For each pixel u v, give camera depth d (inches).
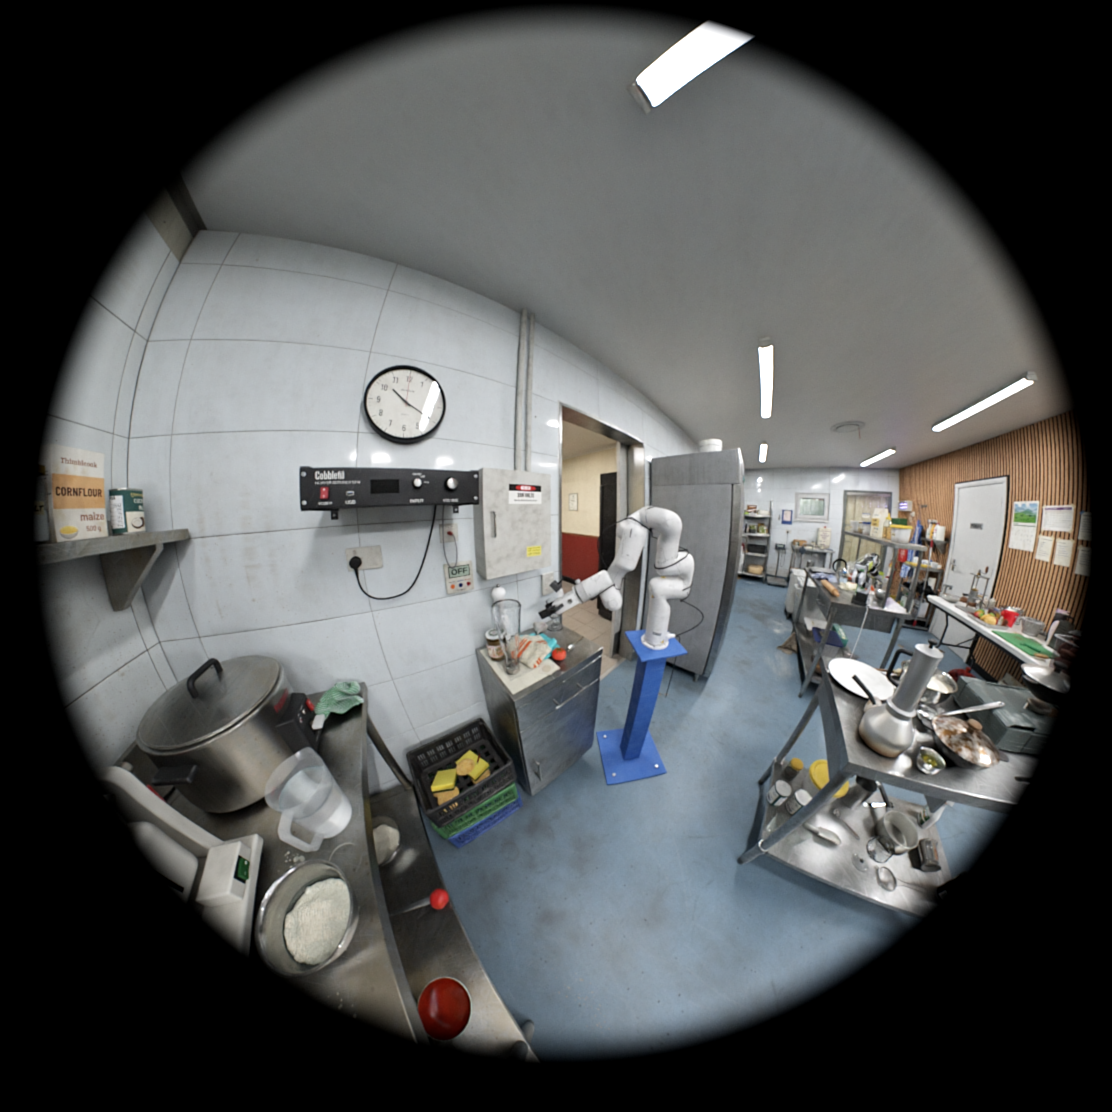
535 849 17.92
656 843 17.41
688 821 19.93
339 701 15.94
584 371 44.43
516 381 33.41
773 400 49.83
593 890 11.27
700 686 55.96
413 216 10.14
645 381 55.32
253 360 8.68
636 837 19.11
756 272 15.44
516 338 31.86
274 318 8.66
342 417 17.68
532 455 37.41
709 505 53.99
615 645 76.95
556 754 28.91
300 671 14.93
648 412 66.67
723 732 37.73
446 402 26.30
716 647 52.94
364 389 18.73
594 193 10.29
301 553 16.09
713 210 9.35
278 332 9.63
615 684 62.49
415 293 19.20
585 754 38.44
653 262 19.14
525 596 39.05
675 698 53.14
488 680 29.41
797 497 125.14
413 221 10.76
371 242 11.28
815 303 15.29
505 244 17.02
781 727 32.79
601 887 11.63
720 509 51.71
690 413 72.89
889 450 46.52
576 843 19.07
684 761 32.94
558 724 28.27
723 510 51.10
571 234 16.00
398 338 19.81
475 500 21.69
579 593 30.09
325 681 17.00
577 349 42.19
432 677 27.57
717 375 45.75
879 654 37.42
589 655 31.78
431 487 18.50
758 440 87.57
